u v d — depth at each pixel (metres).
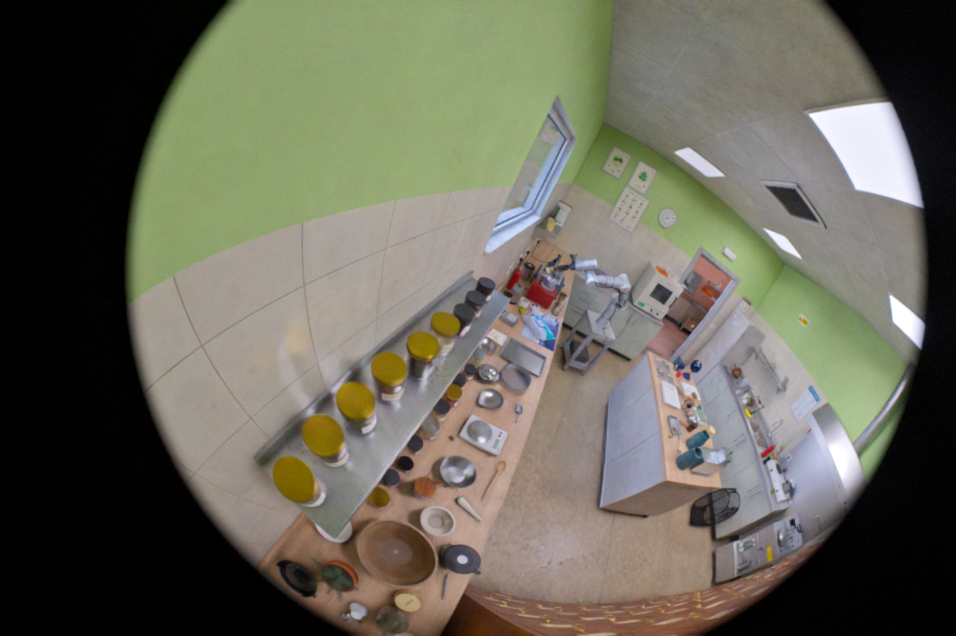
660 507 1.291
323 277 0.314
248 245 0.156
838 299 1.448
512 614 0.230
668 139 2.311
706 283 5.769
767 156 1.053
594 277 2.345
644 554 1.029
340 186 0.271
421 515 0.553
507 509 1.317
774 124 0.715
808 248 1.539
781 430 1.581
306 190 0.216
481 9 0.258
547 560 0.963
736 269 3.312
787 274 2.778
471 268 1.132
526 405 1.349
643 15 0.646
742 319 3.072
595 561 0.981
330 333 0.379
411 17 0.180
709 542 1.026
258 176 0.138
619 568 0.904
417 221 0.523
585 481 1.745
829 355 1.342
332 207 0.275
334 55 0.138
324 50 0.123
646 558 0.983
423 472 0.771
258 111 0.099
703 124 1.409
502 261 1.762
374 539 0.388
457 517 0.648
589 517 1.396
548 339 1.921
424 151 0.409
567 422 2.334
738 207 2.697
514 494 1.457
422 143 0.390
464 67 0.345
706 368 3.401
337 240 0.315
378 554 0.344
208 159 0.066
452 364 0.708
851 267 0.805
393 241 0.472
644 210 3.506
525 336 1.892
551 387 2.700
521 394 1.408
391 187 0.381
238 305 0.157
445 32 0.247
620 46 1.047
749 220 2.782
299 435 0.295
